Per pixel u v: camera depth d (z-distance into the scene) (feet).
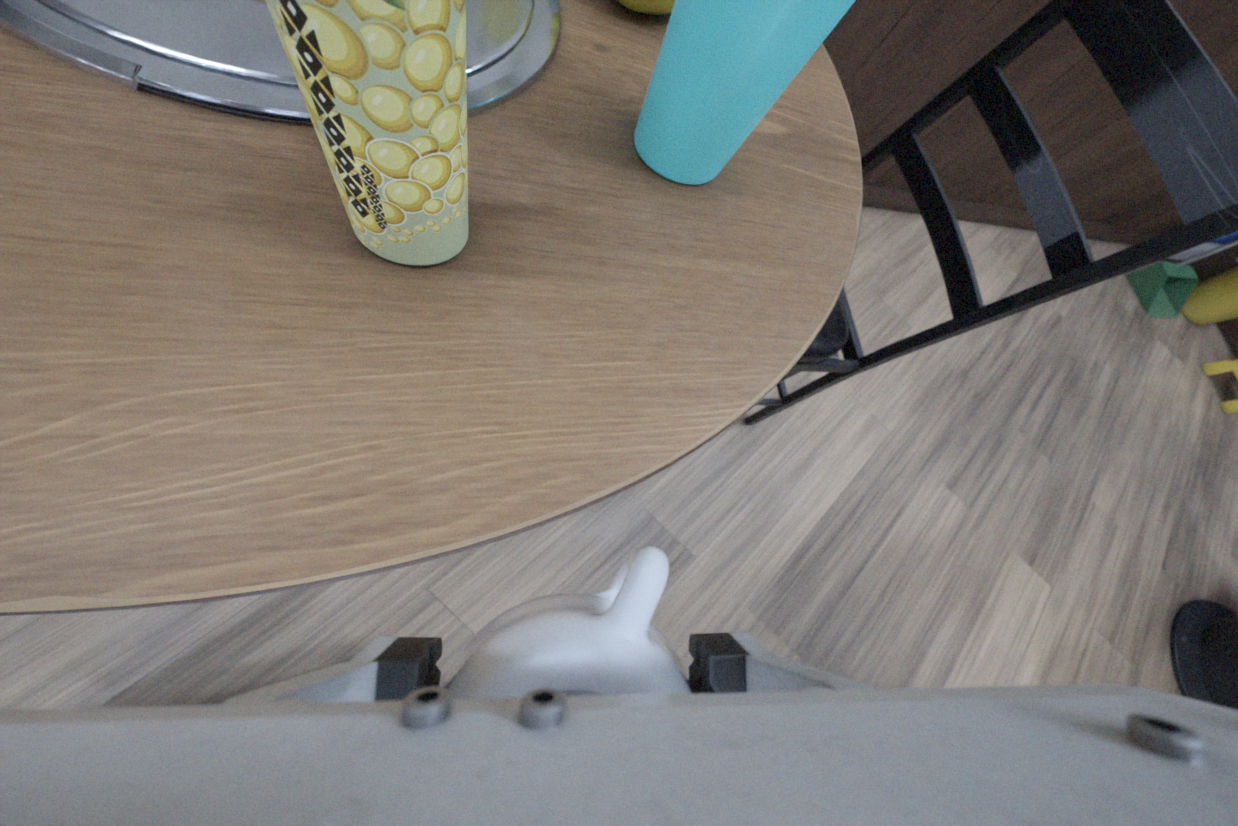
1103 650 4.192
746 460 3.661
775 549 3.487
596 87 1.028
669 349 0.862
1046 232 1.817
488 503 0.675
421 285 0.751
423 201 0.614
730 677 0.315
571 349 0.799
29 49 0.680
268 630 2.414
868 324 4.619
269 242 0.698
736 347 0.914
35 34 0.672
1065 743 0.175
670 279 0.917
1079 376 5.477
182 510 0.563
